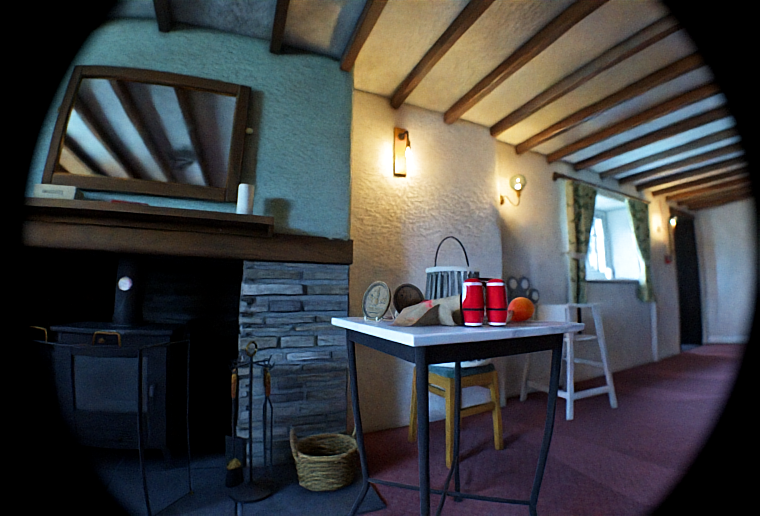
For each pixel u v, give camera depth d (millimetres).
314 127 1736
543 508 1102
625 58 1612
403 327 769
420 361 664
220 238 1469
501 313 783
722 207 4343
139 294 1483
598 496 1127
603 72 1864
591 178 3415
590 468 1360
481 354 739
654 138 2523
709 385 2316
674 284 4023
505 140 2855
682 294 4694
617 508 1018
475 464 1489
